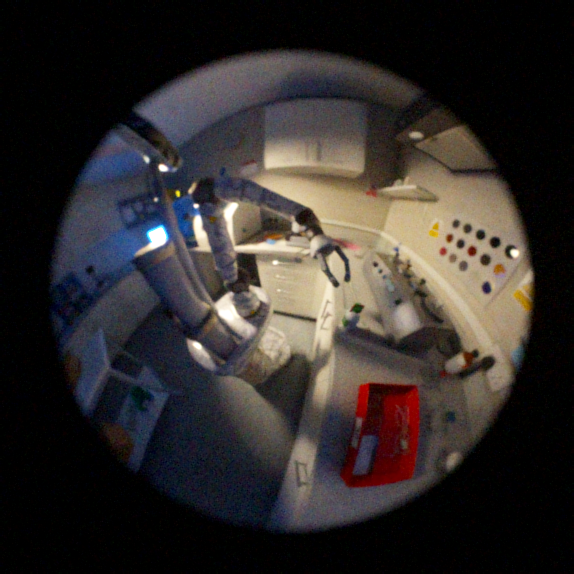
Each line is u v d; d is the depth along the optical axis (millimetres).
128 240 855
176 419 437
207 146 635
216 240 295
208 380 825
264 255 932
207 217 242
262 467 305
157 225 1348
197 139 532
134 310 929
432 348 246
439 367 185
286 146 520
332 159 535
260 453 403
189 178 933
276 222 1283
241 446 428
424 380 178
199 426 471
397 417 131
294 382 899
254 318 522
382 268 445
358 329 355
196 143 572
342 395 211
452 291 259
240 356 402
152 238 1257
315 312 1255
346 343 321
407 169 415
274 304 1333
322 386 395
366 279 577
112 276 674
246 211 924
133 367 602
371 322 372
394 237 805
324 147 481
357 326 364
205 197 202
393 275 370
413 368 219
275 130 424
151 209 1083
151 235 1216
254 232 1162
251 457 365
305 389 848
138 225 952
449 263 282
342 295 481
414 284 302
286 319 1443
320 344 728
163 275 155
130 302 861
